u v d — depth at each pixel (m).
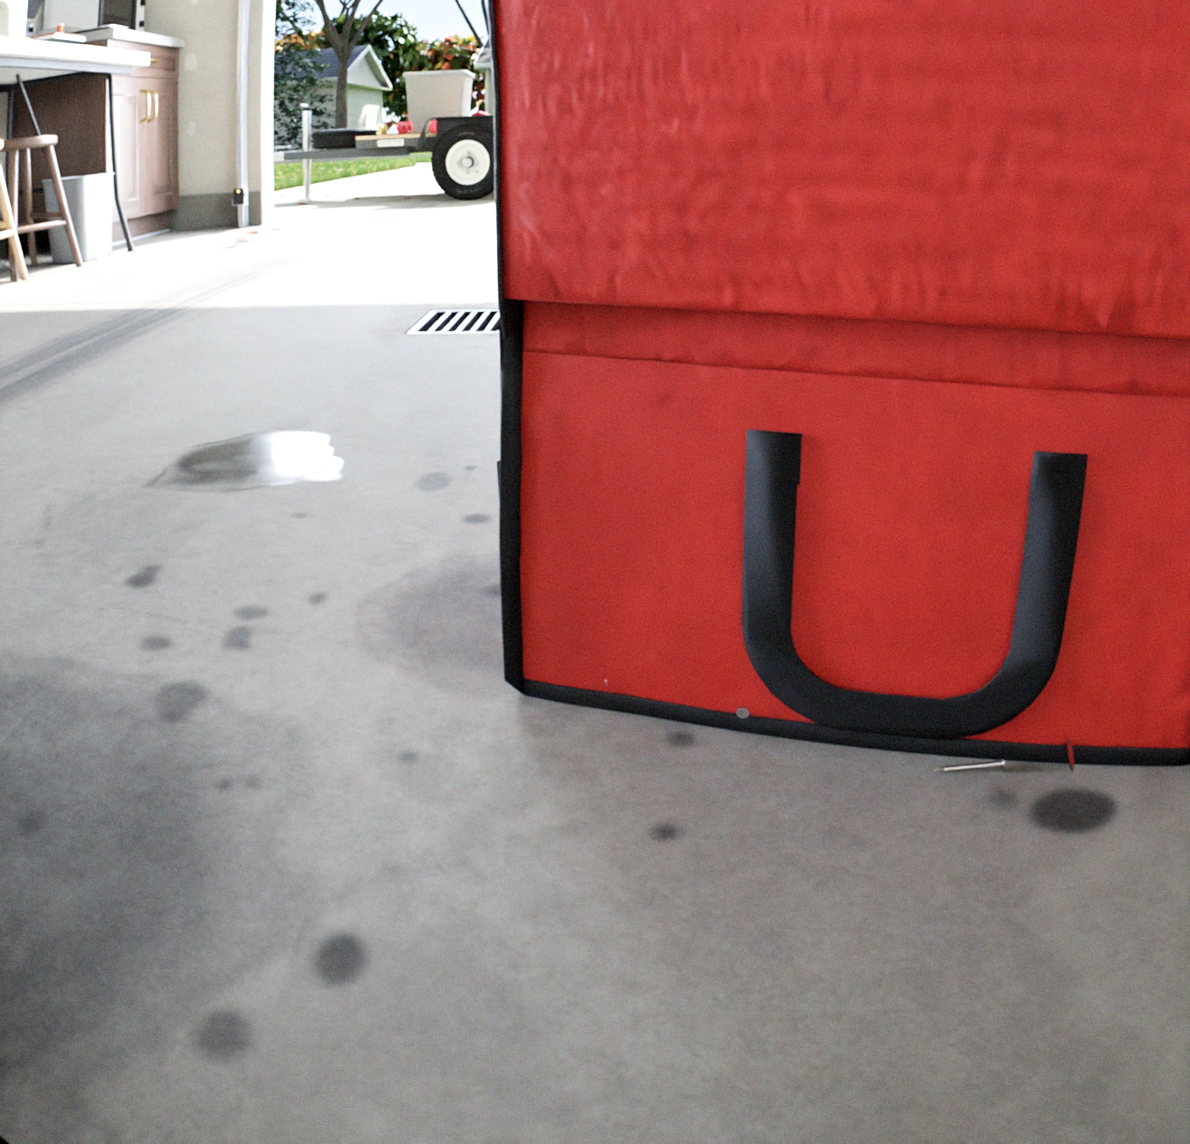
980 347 0.491
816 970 0.363
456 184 5.270
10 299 2.142
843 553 0.530
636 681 0.580
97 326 1.781
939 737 0.527
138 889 0.359
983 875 0.422
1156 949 0.347
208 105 3.926
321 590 0.728
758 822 0.476
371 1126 0.252
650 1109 0.280
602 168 0.501
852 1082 0.294
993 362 0.490
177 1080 0.247
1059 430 0.486
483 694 0.597
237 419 1.180
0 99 3.080
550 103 0.498
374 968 0.345
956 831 0.460
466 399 1.309
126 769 0.456
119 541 0.775
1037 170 0.441
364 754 0.517
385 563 0.788
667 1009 0.339
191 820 0.425
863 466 0.519
